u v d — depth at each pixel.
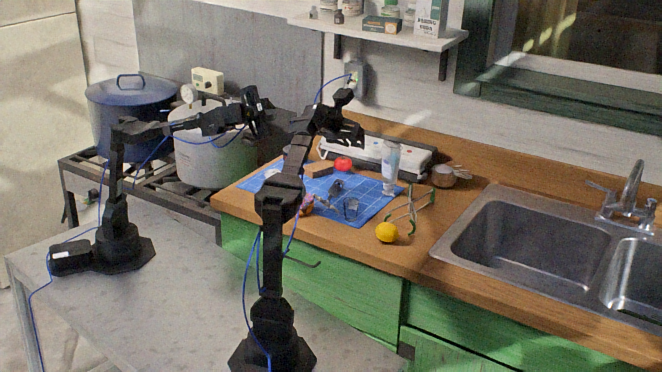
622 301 1.904
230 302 1.822
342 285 1.857
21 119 2.824
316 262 1.879
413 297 1.759
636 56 4.177
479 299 1.597
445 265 1.693
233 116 1.699
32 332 2.123
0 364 2.605
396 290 1.757
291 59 2.417
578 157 2.003
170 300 1.824
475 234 1.960
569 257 1.962
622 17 4.504
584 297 1.591
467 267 1.683
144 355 1.630
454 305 1.697
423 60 2.152
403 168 2.092
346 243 1.771
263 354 1.529
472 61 2.047
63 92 2.968
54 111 2.953
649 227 1.857
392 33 1.954
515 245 2.040
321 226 1.847
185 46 2.677
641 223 1.862
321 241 1.806
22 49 2.745
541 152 2.058
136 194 2.374
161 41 2.739
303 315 1.780
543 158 2.040
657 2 4.727
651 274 1.853
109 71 3.009
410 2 2.026
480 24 1.991
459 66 2.076
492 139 2.128
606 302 1.822
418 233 1.830
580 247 1.934
